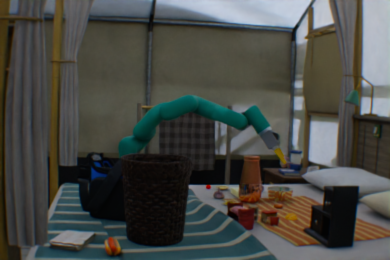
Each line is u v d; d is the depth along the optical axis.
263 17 4.327
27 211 1.241
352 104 2.967
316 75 3.802
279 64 4.496
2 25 1.203
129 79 4.248
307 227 1.867
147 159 1.828
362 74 3.277
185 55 4.327
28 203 1.236
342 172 2.678
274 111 4.530
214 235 1.793
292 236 1.806
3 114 1.231
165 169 1.591
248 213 1.882
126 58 4.241
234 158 4.466
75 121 2.800
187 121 4.110
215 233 1.816
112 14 4.168
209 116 2.316
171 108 2.288
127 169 1.629
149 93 4.244
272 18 4.348
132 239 1.657
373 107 3.129
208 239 1.741
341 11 3.059
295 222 2.027
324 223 1.750
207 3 4.089
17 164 1.225
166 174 1.595
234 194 2.614
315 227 1.811
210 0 4.048
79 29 2.764
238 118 2.230
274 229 1.906
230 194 2.637
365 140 3.037
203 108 2.313
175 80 4.326
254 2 4.096
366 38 3.210
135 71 4.253
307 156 4.136
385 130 2.801
